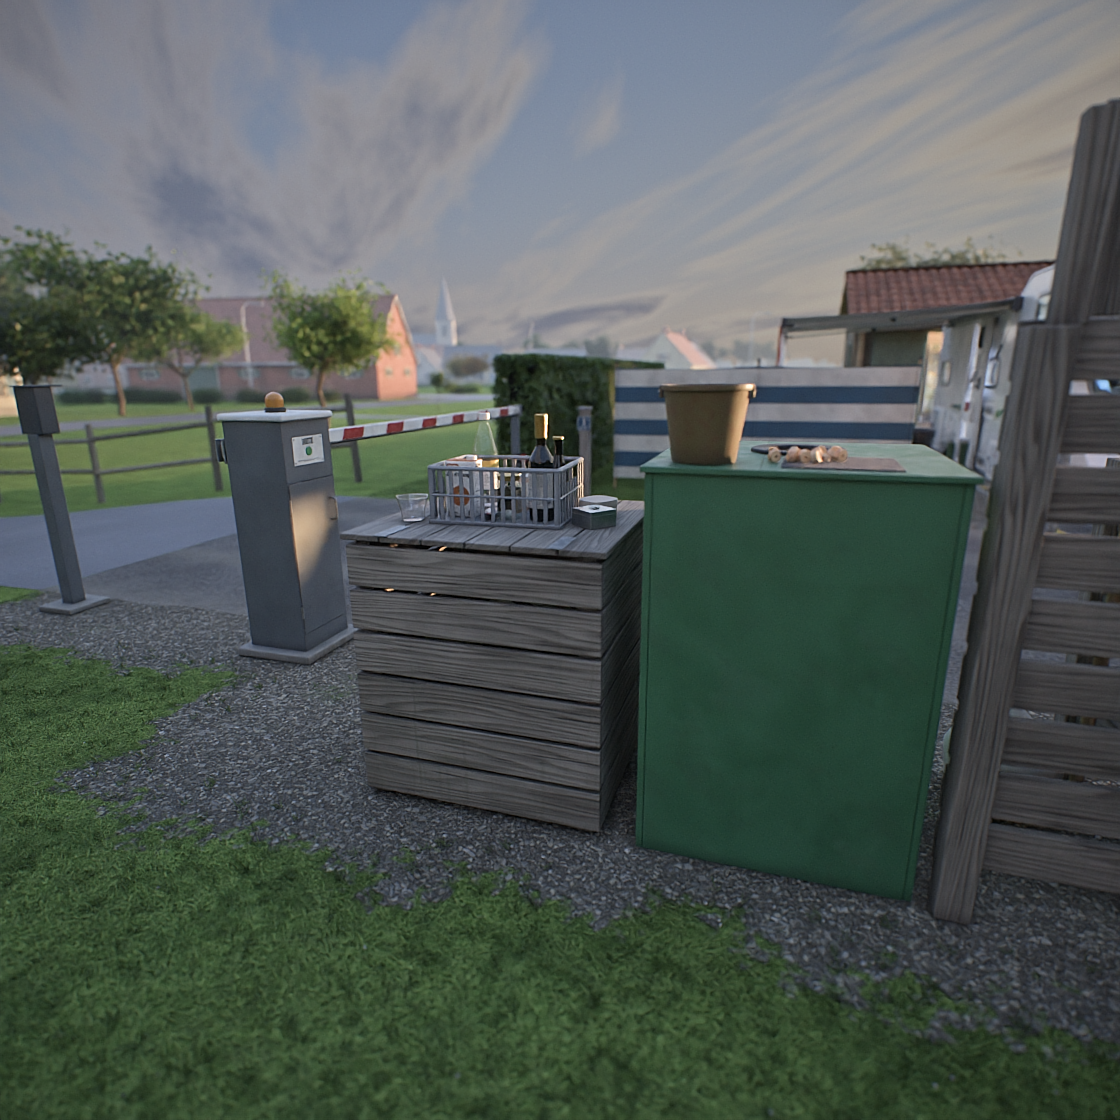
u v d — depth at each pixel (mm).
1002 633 1404
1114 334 1286
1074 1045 1304
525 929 1587
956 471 1458
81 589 3846
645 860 1809
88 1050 1311
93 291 30039
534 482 1896
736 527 1557
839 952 1517
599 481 8168
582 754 1840
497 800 1969
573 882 1733
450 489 1968
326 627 3221
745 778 1709
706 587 1615
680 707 1715
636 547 2081
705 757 1729
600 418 9102
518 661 1828
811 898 1673
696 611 1638
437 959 1508
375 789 2129
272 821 1980
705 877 1746
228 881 1746
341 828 1947
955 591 1449
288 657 3068
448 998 1413
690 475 1560
